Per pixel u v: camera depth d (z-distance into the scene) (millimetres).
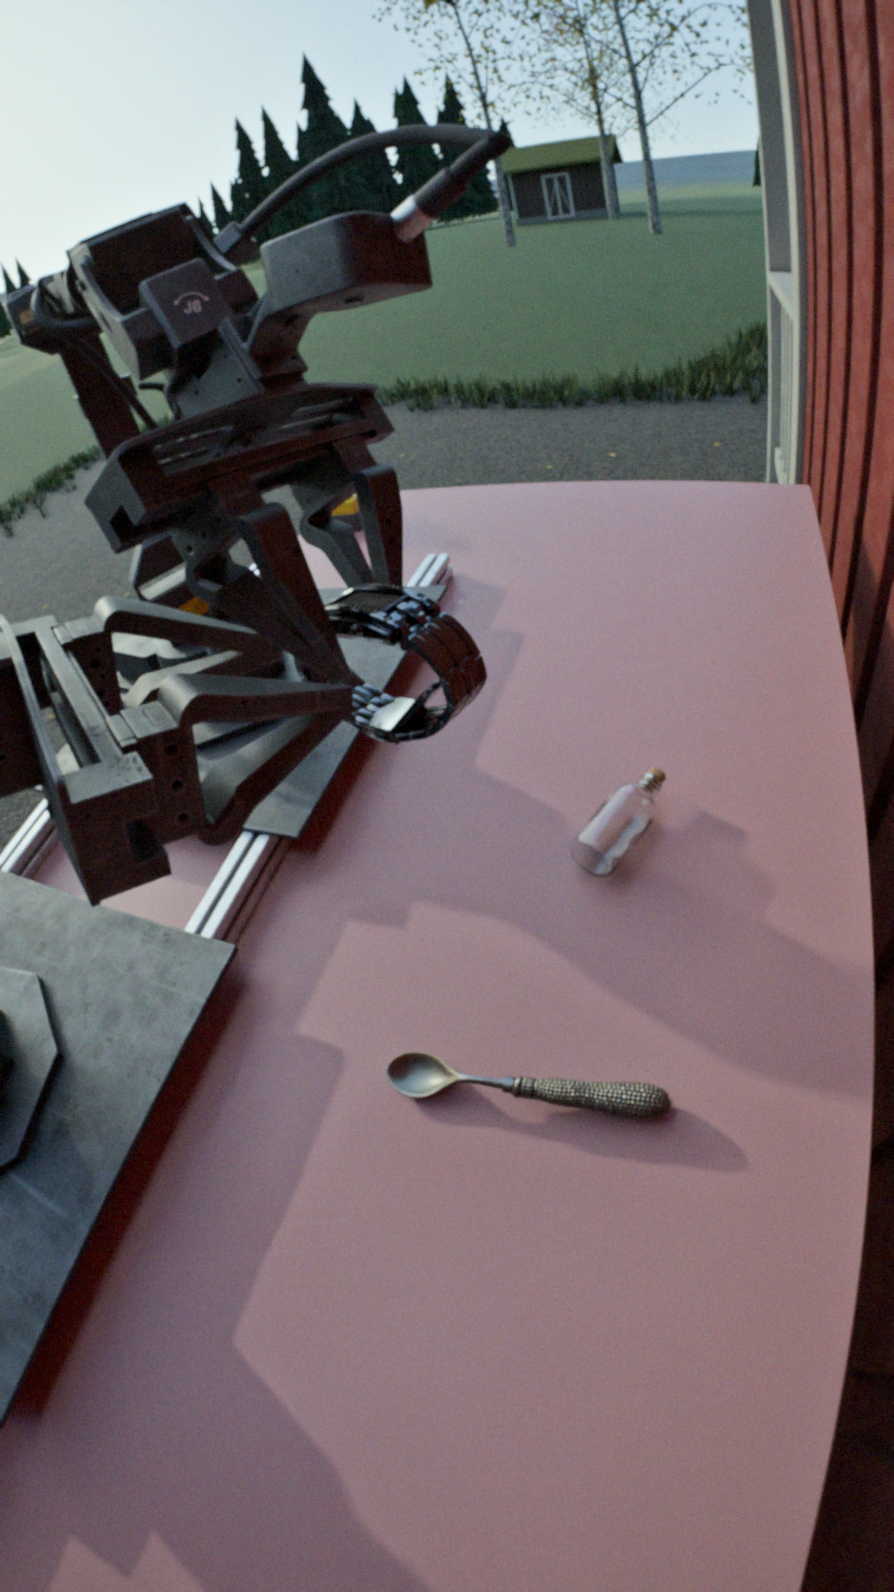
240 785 212
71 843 156
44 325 333
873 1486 256
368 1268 336
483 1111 398
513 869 529
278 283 191
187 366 235
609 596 775
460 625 273
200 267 216
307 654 274
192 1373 294
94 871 162
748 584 745
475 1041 433
